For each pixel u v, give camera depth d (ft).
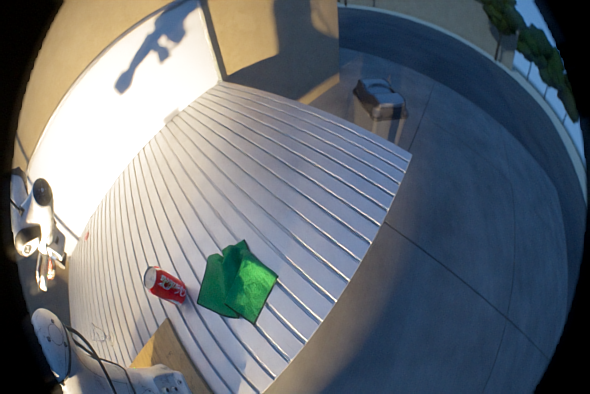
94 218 2.071
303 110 2.475
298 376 2.574
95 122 1.725
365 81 3.953
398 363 2.384
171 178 2.129
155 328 1.116
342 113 6.416
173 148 2.528
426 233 3.666
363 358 2.598
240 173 1.963
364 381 2.343
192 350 1.041
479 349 1.838
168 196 1.956
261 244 1.498
